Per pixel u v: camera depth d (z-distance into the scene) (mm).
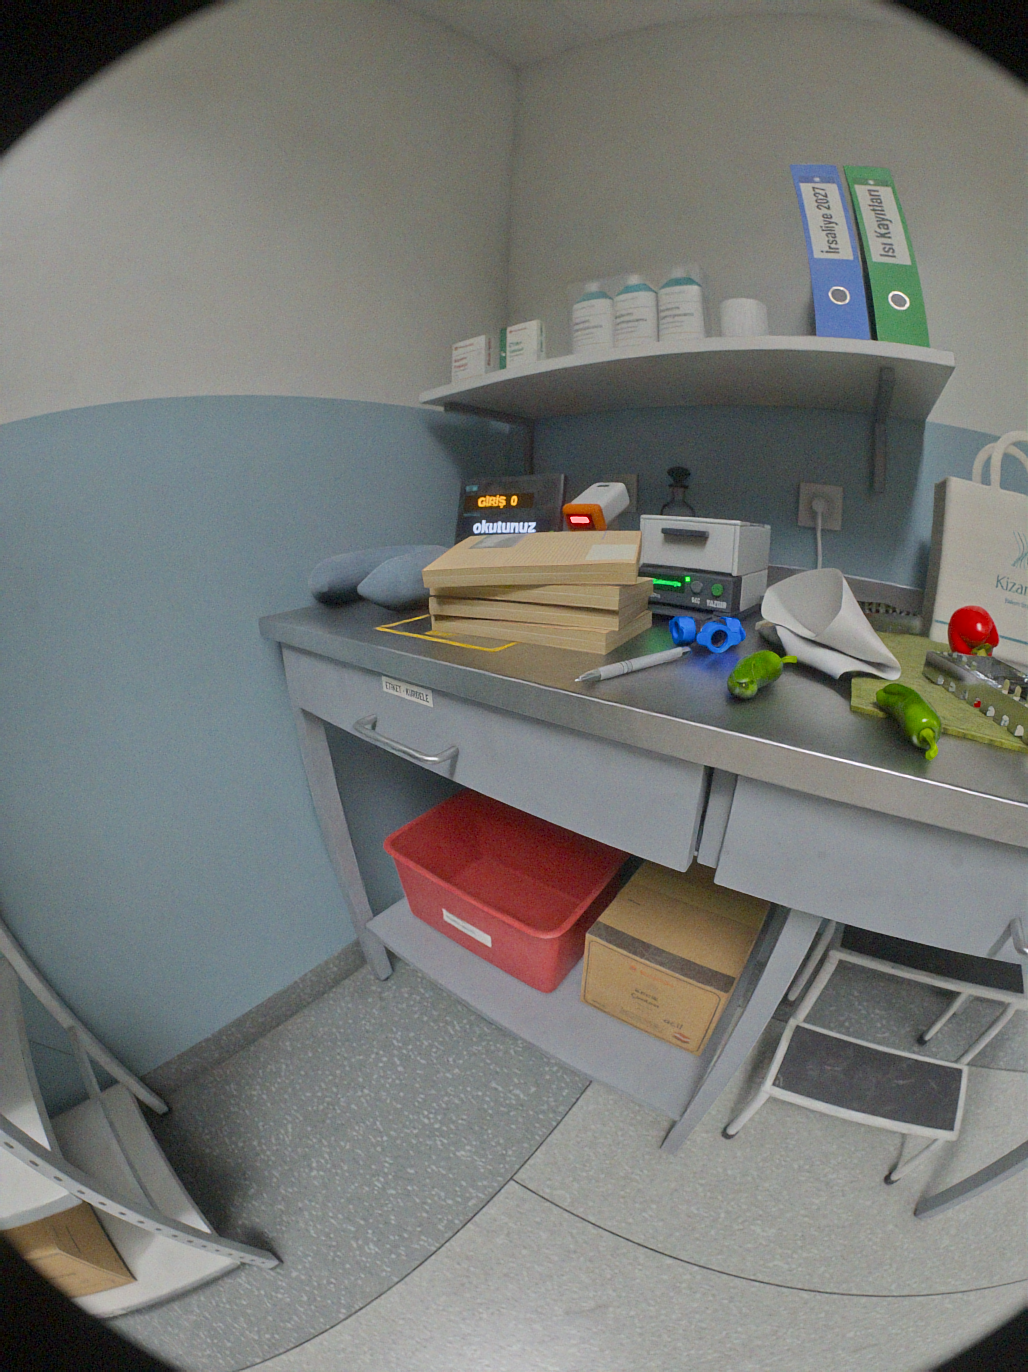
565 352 918
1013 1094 435
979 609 404
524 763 426
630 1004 676
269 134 300
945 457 577
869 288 395
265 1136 540
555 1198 516
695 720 306
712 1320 230
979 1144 372
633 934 675
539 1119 680
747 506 828
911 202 365
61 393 304
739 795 315
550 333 918
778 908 955
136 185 192
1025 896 198
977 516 451
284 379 601
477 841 1119
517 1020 712
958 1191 249
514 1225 460
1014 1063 509
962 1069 443
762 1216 425
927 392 445
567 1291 327
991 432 503
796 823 295
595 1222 466
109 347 336
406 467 868
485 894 1016
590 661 426
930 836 239
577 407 896
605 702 340
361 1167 534
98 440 385
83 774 467
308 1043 784
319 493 729
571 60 468
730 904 721
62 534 383
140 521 483
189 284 388
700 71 372
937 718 244
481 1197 512
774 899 320
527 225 824
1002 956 212
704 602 565
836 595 447
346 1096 680
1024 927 199
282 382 600
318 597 677
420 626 560
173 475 506
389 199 576
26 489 312
